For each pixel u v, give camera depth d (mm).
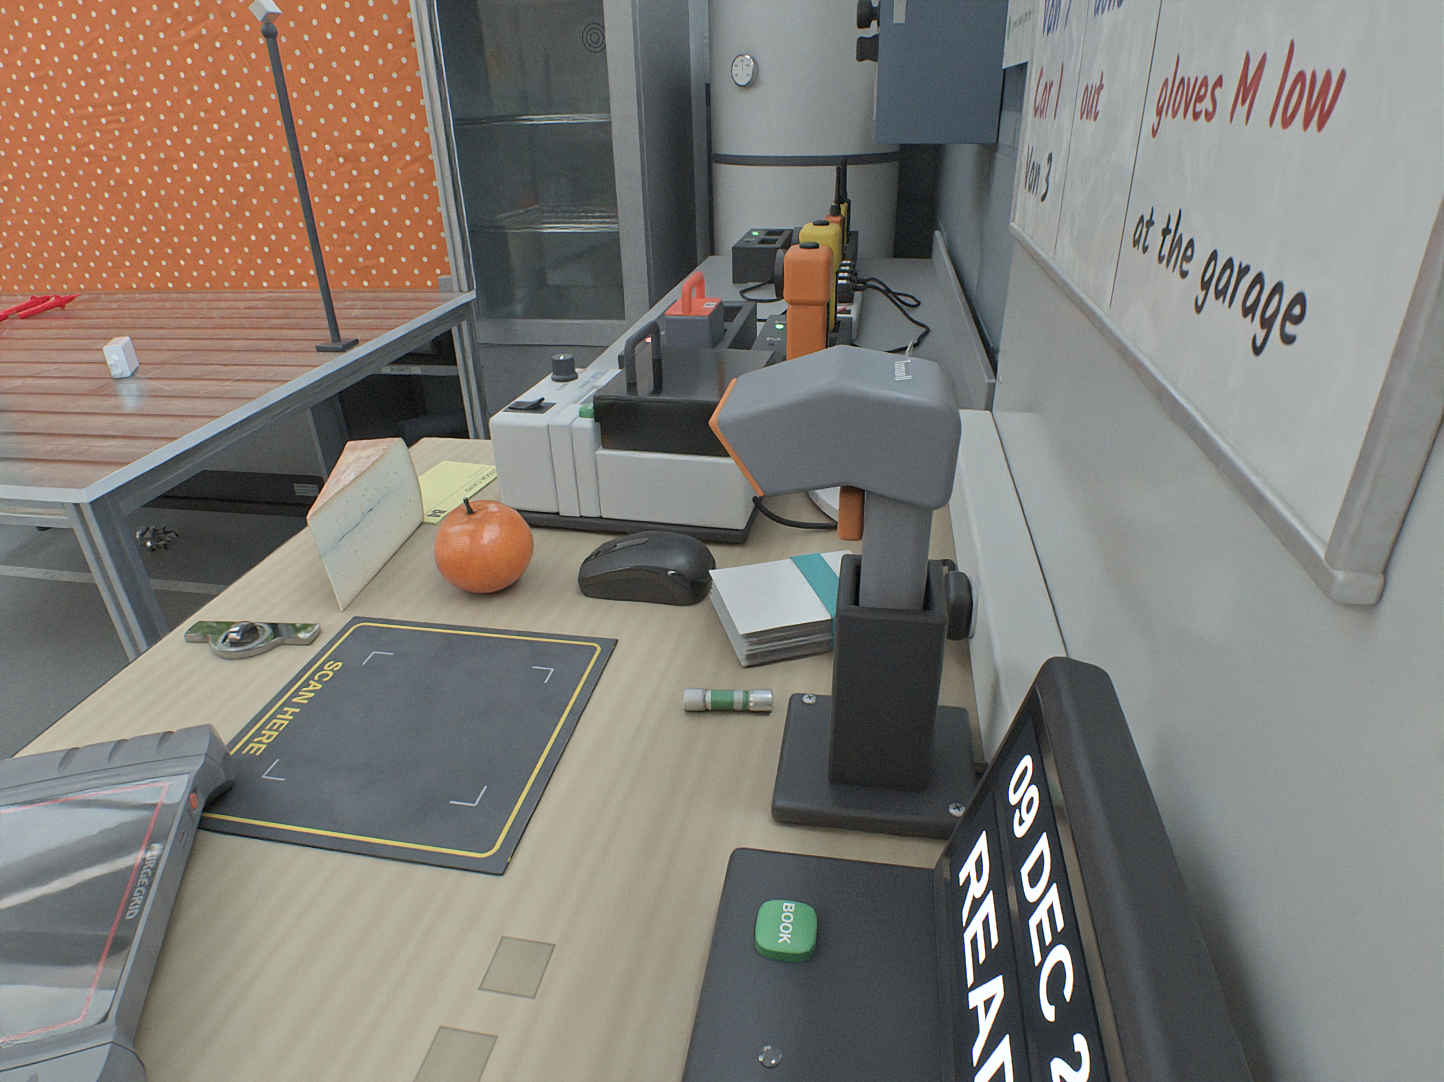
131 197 2134
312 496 2663
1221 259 255
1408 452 164
